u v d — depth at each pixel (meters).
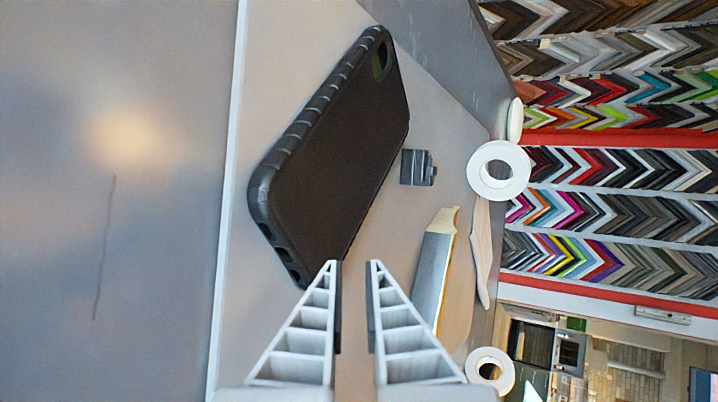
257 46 0.173
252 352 0.189
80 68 0.119
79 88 0.119
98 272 0.129
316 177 0.200
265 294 0.193
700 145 2.081
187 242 0.157
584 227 2.157
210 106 0.160
